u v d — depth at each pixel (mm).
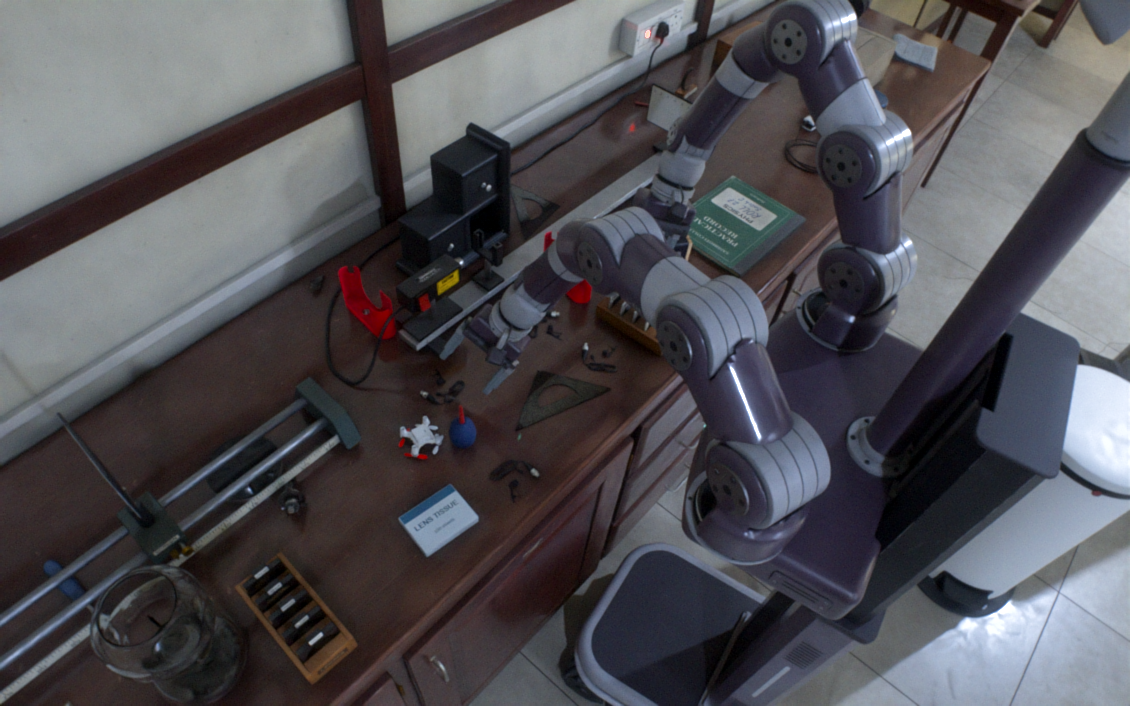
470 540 1105
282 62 1143
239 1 1026
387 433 1212
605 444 1232
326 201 1400
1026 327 771
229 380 1256
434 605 1040
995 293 651
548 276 971
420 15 1304
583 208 1557
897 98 2008
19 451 1171
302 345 1314
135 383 1238
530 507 1147
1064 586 2038
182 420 1199
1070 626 1962
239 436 1162
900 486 851
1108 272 2936
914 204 3111
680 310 704
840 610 804
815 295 1062
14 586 1005
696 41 2112
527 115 1711
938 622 1951
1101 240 3069
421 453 1193
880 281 899
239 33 1056
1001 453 666
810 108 862
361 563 1070
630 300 787
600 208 1561
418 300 1218
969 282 2824
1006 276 634
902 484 847
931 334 2630
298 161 1289
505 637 1527
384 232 1512
